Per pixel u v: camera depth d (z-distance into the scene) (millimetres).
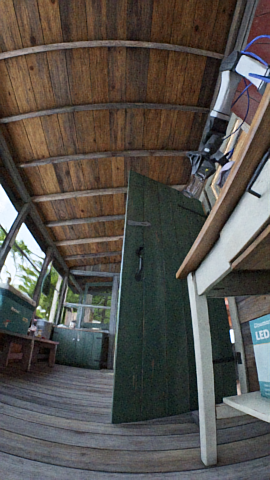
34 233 3115
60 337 3038
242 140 1378
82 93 1511
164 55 1294
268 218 301
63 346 2942
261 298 973
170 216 1633
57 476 271
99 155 2062
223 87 514
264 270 740
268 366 416
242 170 338
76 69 1310
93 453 393
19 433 426
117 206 2950
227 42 1172
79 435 500
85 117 1727
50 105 1542
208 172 650
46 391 1027
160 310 1072
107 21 1016
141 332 945
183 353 963
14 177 1997
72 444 430
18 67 1171
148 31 1111
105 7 926
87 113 1694
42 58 1165
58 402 848
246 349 1019
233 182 366
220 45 1208
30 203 2402
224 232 478
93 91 1514
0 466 257
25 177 2191
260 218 322
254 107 868
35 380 1281
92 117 1741
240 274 745
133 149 2152
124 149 2156
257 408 323
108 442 472
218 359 1021
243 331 1098
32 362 2238
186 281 1290
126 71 1395
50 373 1766
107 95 1570
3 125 1574
